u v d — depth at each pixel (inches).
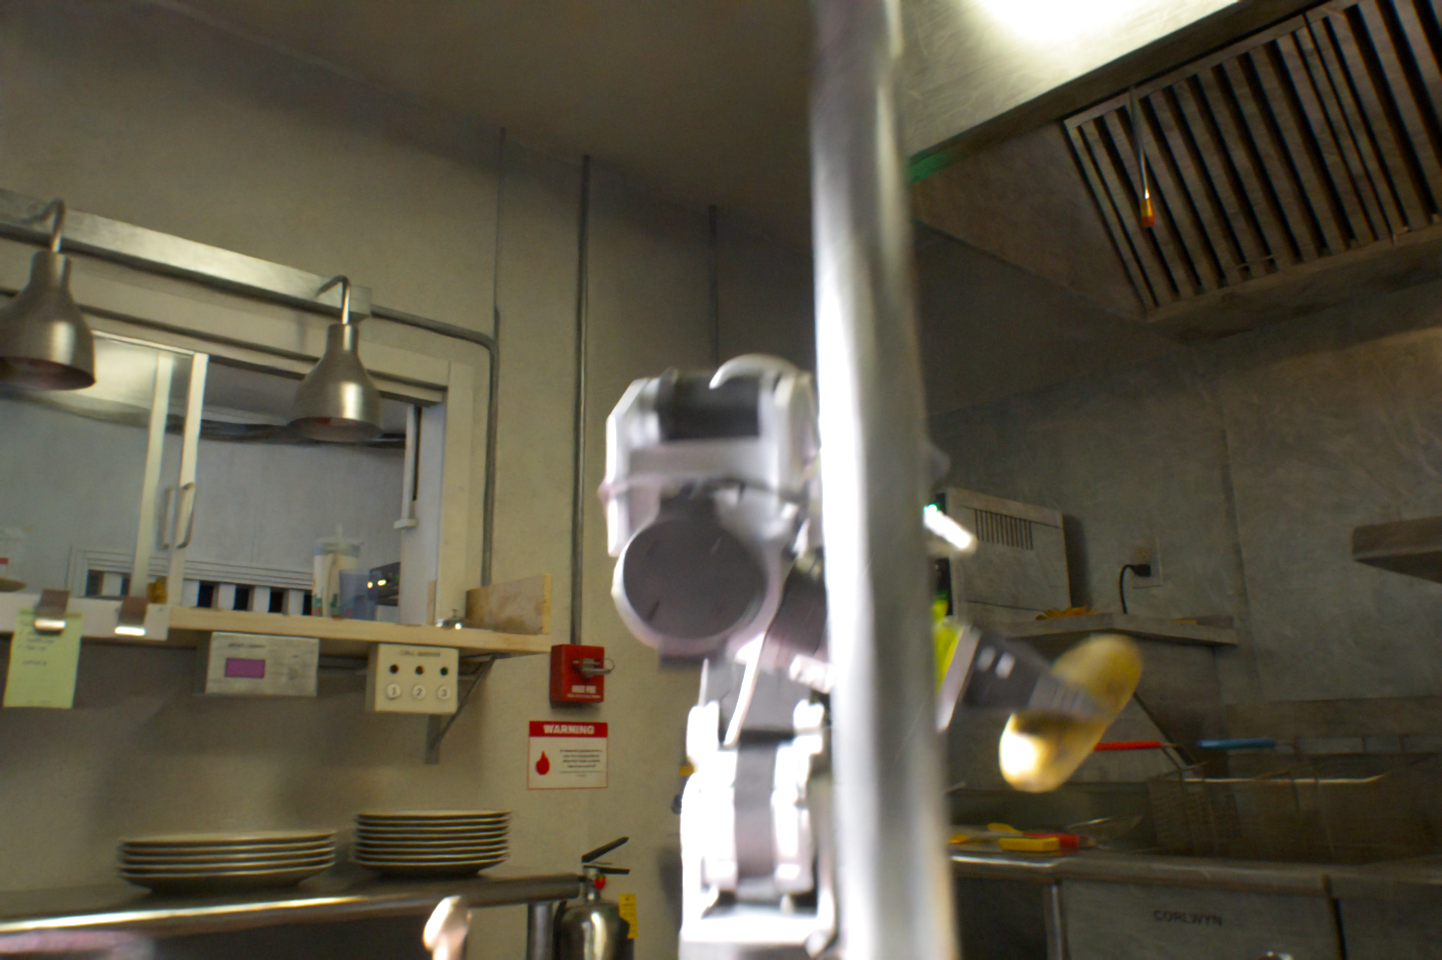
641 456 20.81
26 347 67.90
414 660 77.37
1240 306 94.22
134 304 80.65
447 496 93.56
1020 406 115.47
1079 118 93.81
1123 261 97.23
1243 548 96.80
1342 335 93.82
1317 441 93.86
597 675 97.46
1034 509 104.99
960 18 69.59
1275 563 94.68
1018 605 100.29
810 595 20.79
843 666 11.13
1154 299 97.12
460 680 90.56
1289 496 94.75
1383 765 79.80
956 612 94.58
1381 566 72.07
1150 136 91.16
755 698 26.31
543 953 75.83
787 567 21.08
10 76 78.68
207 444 183.52
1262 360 98.29
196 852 65.50
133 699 75.76
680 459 20.67
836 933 25.07
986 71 67.40
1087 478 108.63
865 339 11.73
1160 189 93.64
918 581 11.16
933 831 10.56
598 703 99.35
